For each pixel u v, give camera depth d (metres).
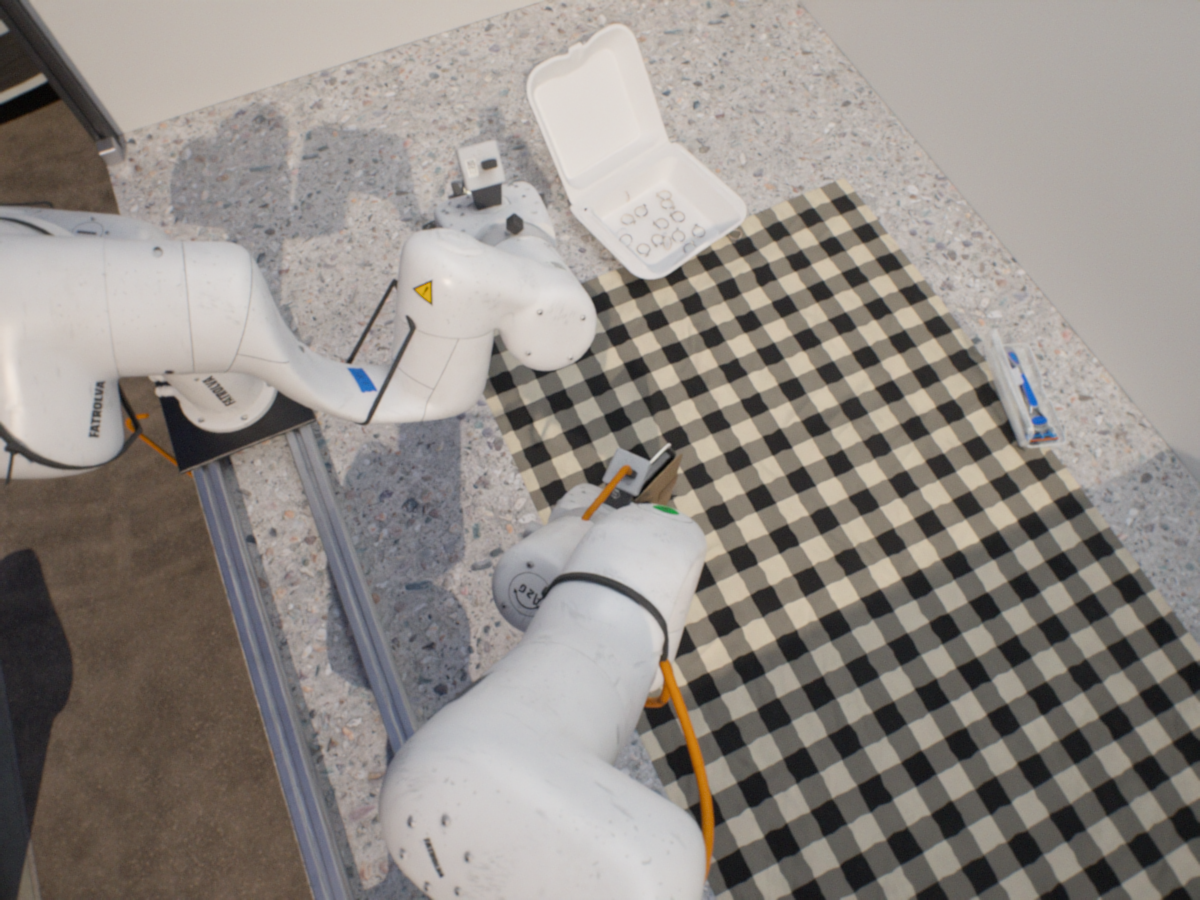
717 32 1.319
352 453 1.006
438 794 0.304
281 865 1.468
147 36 1.114
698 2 1.349
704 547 0.541
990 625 0.919
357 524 0.967
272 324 0.485
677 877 0.295
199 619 1.652
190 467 0.958
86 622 1.649
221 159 1.203
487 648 0.908
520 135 1.224
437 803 0.303
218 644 1.632
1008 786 0.849
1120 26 0.855
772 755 0.861
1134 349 1.005
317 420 1.024
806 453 1.007
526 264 0.561
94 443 0.458
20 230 0.608
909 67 1.174
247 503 0.978
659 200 1.169
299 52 1.235
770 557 0.952
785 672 0.897
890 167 1.201
